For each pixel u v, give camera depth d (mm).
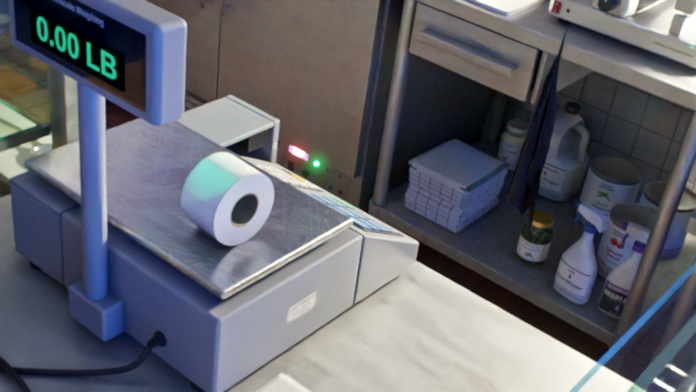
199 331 1047
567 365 1222
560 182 2962
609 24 2229
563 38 2221
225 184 1046
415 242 1318
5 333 1145
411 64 2799
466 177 2737
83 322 1147
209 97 3120
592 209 2457
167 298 1065
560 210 2960
